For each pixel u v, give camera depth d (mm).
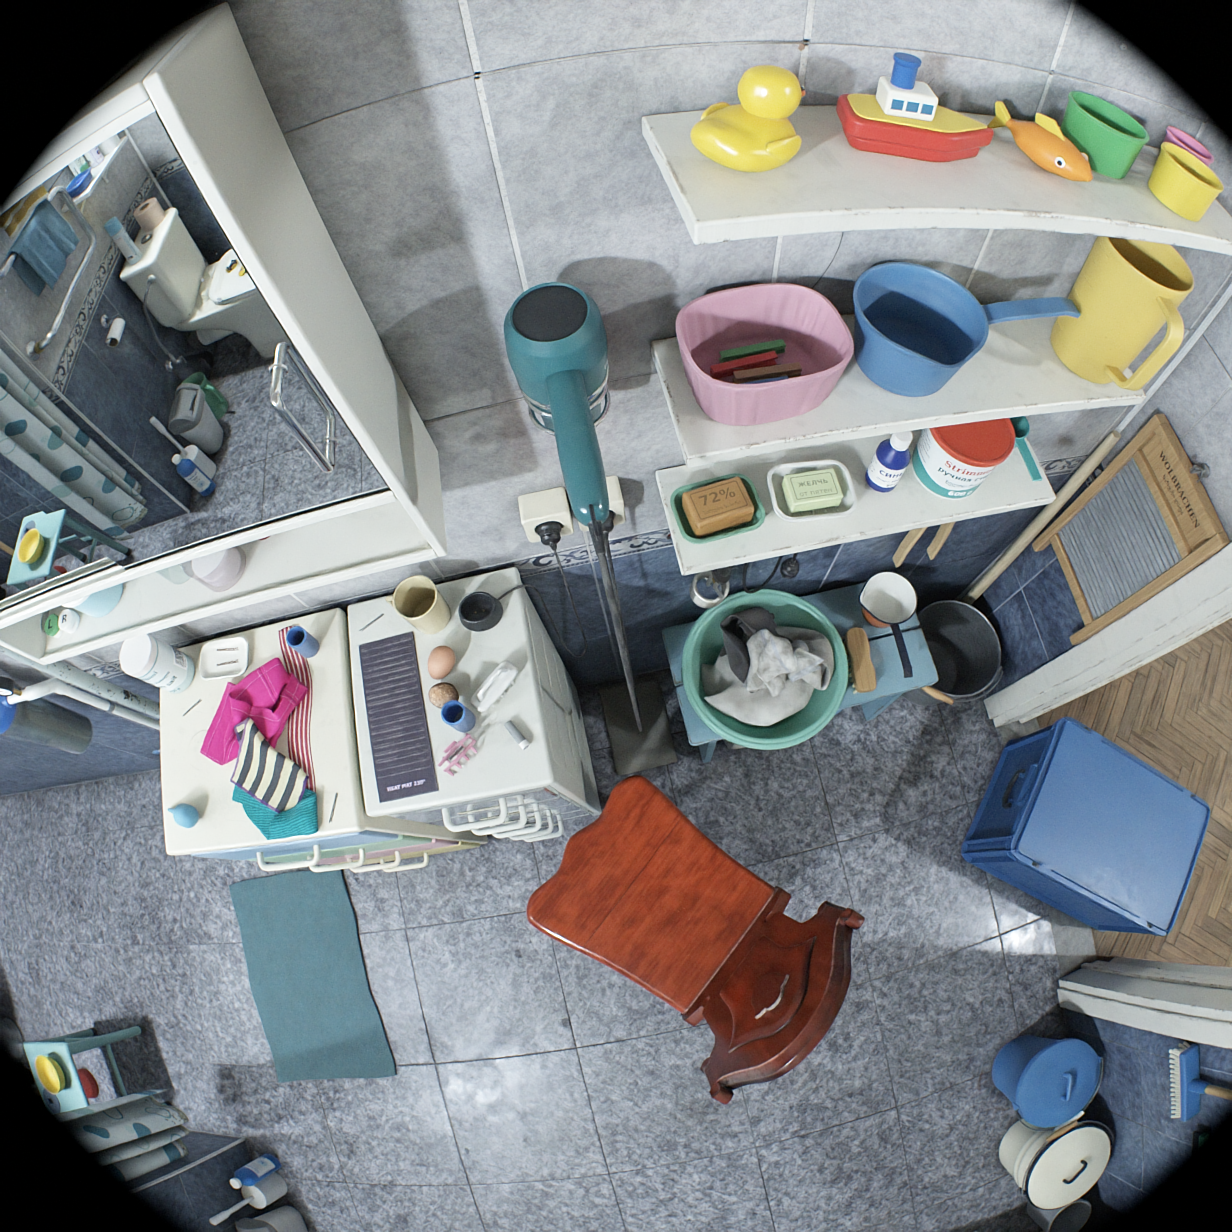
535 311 531
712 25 366
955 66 402
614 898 1328
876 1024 1579
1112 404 677
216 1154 1301
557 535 951
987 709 1850
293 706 1029
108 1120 1029
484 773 1010
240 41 276
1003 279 679
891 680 1498
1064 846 1416
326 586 1061
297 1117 1509
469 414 758
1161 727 1800
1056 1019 1529
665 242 578
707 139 372
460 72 371
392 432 607
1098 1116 1286
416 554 737
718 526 891
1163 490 981
